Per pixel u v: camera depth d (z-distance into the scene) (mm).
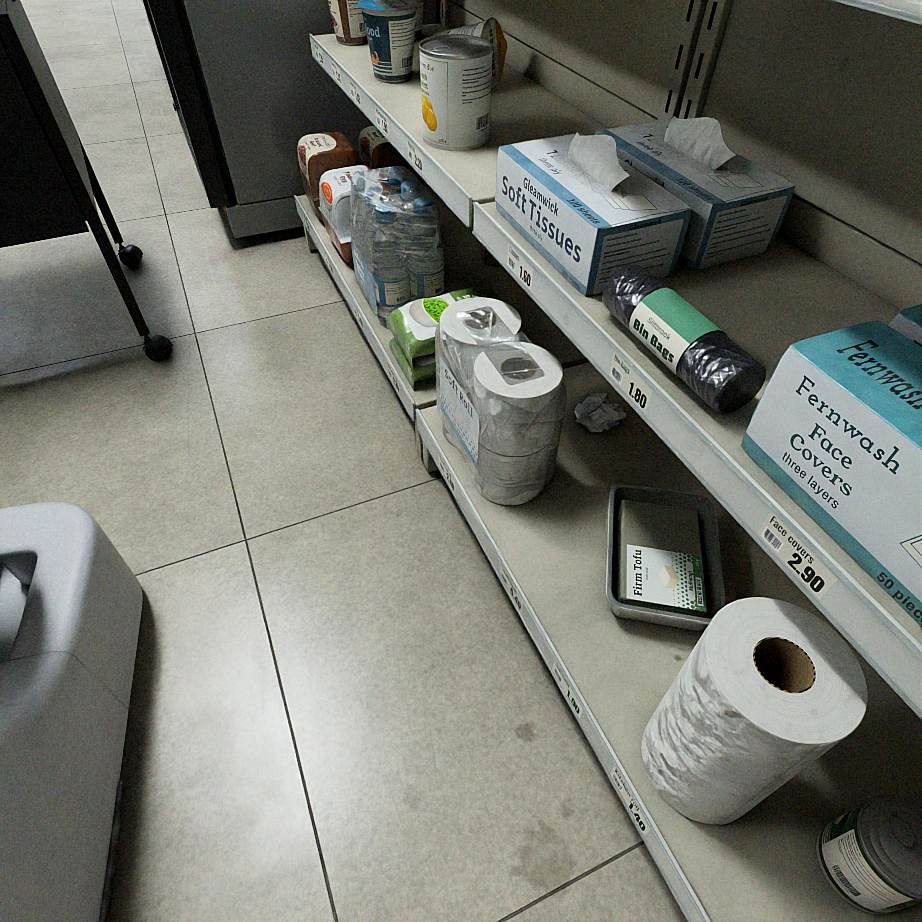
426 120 888
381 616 895
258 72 1358
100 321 1380
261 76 1366
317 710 803
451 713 802
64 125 1088
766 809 605
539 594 763
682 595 713
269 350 1317
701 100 780
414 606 906
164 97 2363
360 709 804
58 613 687
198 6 1244
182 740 777
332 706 806
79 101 2316
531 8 1065
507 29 1152
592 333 609
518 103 1034
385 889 674
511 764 761
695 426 505
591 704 672
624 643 720
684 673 526
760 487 461
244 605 905
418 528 1002
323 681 829
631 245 615
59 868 578
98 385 1233
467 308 834
